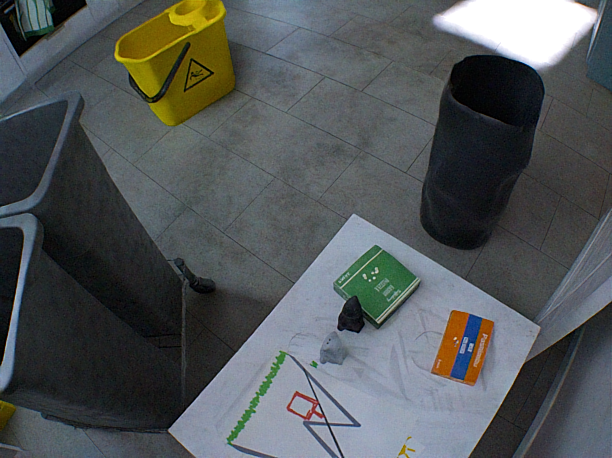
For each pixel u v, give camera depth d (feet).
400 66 6.310
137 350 2.775
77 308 2.054
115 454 3.606
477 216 3.769
